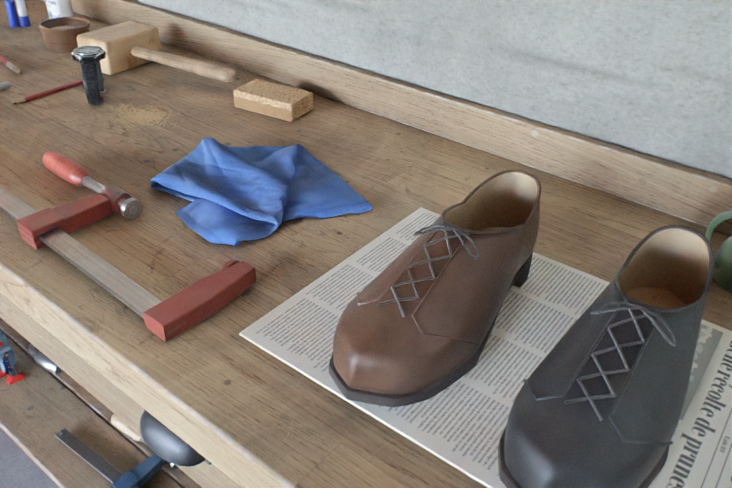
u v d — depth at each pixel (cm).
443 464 48.5
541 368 48.7
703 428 52.0
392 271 55.5
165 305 59.1
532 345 59.4
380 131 98.4
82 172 79.4
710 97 74.4
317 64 107.0
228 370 55.7
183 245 71.1
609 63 79.9
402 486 46.8
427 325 51.7
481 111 91.4
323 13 104.7
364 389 51.2
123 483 118.2
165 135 94.3
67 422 132.2
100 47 101.5
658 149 80.4
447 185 84.9
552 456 42.3
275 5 110.5
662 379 46.1
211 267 68.0
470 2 88.0
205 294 60.6
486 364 57.1
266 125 98.6
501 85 90.2
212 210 75.8
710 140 76.3
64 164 80.5
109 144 91.2
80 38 113.0
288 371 55.9
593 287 67.1
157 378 54.6
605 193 84.7
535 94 87.6
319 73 107.6
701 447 50.4
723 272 68.0
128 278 63.4
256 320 61.2
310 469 47.7
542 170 89.2
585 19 79.5
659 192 80.3
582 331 49.0
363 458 48.7
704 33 72.1
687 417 52.9
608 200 83.2
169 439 63.2
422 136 97.5
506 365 57.1
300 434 50.3
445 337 52.0
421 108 97.6
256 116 101.3
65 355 78.3
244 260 69.2
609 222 78.7
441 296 53.0
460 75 93.6
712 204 77.0
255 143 93.3
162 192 80.6
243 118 100.5
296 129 97.8
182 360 56.5
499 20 86.5
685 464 49.0
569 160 86.1
